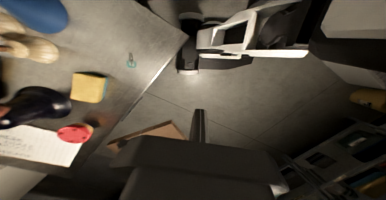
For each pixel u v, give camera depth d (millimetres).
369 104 1392
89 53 327
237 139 1753
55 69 338
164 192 62
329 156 1842
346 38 156
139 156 74
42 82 351
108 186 2018
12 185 717
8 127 284
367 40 137
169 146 83
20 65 327
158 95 1353
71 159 489
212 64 1078
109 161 1758
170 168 71
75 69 342
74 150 469
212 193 65
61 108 371
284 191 80
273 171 78
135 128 1531
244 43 390
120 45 324
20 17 250
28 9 241
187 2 1001
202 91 1371
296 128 1743
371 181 1285
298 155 2029
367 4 131
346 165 1728
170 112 1464
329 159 1675
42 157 473
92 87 335
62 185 1917
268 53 354
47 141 441
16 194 863
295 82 1409
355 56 158
